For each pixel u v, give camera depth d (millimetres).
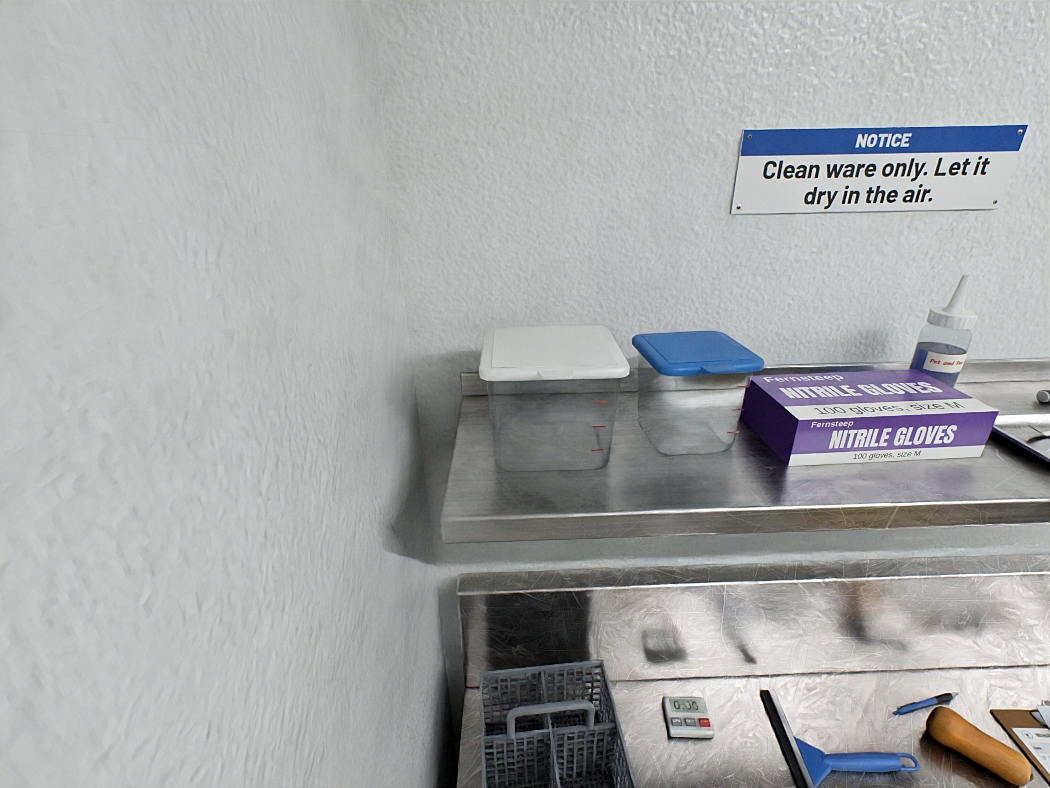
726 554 947
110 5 198
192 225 244
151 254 216
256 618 294
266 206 319
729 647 975
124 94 204
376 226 584
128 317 202
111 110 197
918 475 580
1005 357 802
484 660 966
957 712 945
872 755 857
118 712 192
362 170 534
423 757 780
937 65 634
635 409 735
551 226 695
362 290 521
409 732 687
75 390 177
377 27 597
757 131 653
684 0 597
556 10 596
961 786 837
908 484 565
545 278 724
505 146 653
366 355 529
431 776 844
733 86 635
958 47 627
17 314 157
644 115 644
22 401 158
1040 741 895
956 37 622
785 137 657
